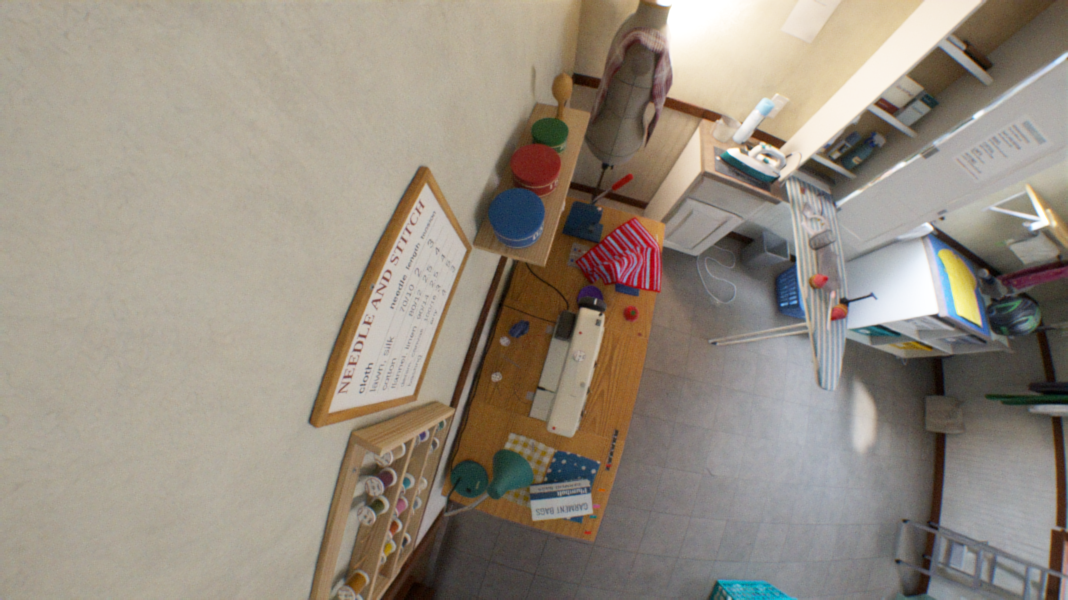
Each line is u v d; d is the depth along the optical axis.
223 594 0.104
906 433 1.302
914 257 0.990
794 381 1.534
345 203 0.205
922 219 0.706
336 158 0.180
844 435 1.372
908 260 1.028
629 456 1.452
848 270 1.491
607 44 0.946
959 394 1.158
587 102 1.271
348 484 0.269
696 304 1.734
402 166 0.266
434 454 0.531
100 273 0.056
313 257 0.187
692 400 1.540
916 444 1.257
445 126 0.318
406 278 0.330
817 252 0.887
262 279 0.146
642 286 0.987
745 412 1.494
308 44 0.119
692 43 0.816
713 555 1.206
